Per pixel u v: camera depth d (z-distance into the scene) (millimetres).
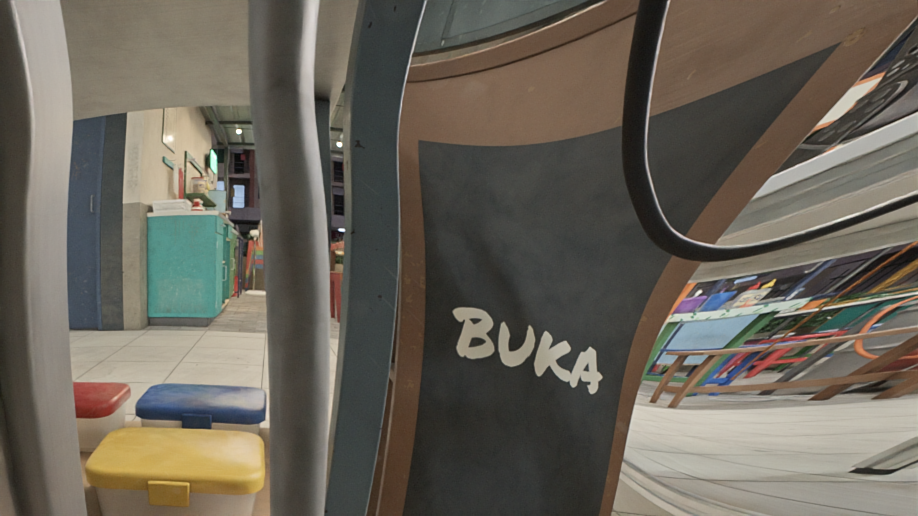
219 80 369
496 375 472
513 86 357
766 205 640
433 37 1914
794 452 1624
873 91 928
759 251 206
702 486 1262
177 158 3425
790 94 344
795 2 335
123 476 389
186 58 328
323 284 102
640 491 767
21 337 101
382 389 273
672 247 205
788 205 622
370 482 306
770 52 340
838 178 600
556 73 352
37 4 70
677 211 366
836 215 848
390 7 162
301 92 74
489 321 453
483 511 526
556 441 476
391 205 213
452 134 378
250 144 5592
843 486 1253
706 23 339
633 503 1115
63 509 133
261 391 595
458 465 516
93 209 2774
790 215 623
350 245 233
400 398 507
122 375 2023
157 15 282
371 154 196
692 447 1726
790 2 335
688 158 356
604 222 376
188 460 408
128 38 303
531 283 419
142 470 390
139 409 541
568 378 445
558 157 367
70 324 3250
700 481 1308
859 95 2032
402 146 396
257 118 80
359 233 227
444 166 394
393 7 162
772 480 1313
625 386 425
